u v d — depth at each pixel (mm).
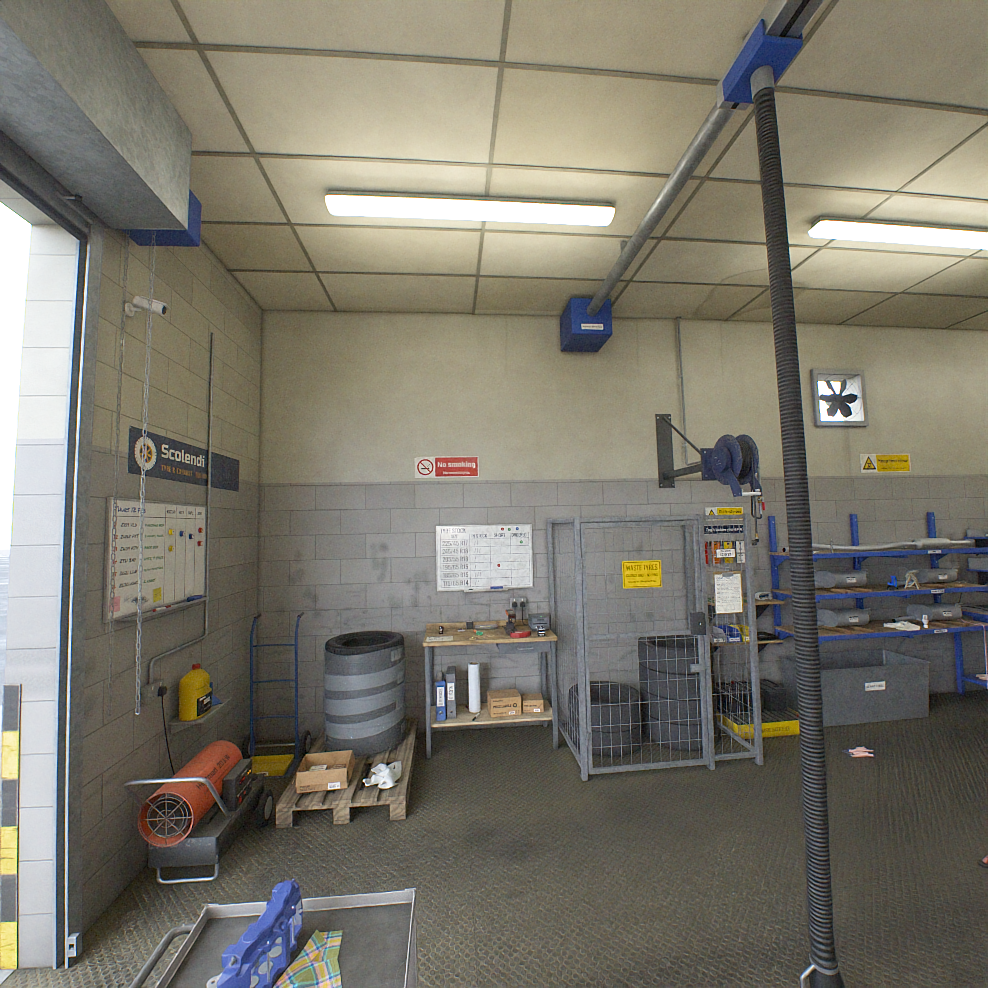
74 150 1704
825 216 3030
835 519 4585
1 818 1854
